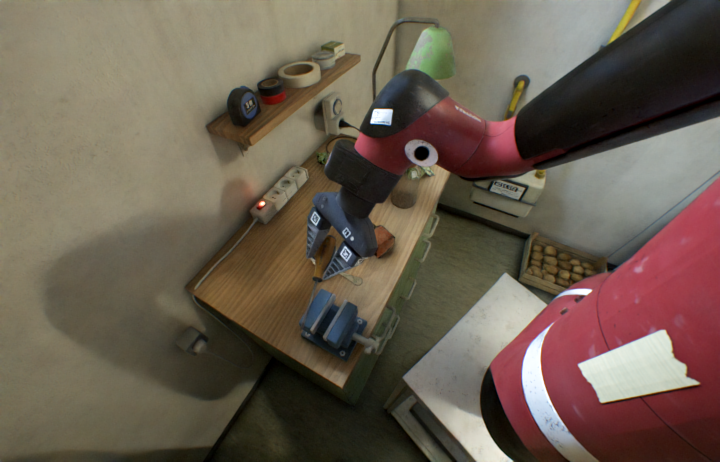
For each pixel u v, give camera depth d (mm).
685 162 1061
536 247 1704
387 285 691
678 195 1160
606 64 196
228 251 768
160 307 662
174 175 576
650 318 97
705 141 979
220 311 666
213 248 760
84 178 428
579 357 134
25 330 420
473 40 1148
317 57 737
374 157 360
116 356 593
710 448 85
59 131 378
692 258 84
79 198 432
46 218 400
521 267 1648
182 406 867
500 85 1228
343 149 366
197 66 528
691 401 85
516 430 202
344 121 959
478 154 346
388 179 378
